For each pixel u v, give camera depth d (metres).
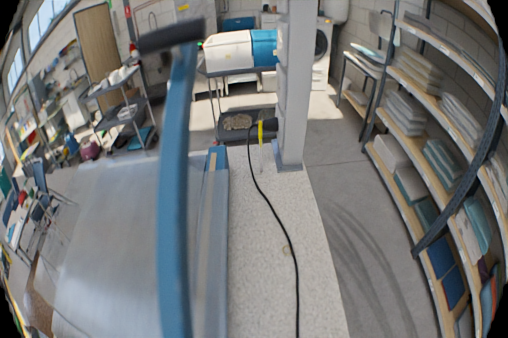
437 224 0.830
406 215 1.212
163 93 2.859
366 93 2.456
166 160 0.193
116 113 1.819
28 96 1.855
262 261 0.378
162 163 0.192
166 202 0.180
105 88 1.377
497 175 0.276
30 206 0.694
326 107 2.640
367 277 1.083
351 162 1.854
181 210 0.188
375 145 1.774
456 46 0.511
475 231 0.450
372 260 1.157
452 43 0.542
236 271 0.366
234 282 0.351
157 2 2.409
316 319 0.290
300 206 0.463
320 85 2.955
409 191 1.260
